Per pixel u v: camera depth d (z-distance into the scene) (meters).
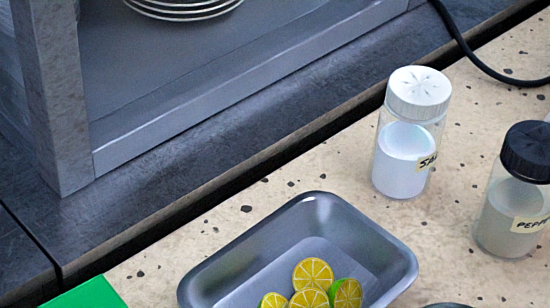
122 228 0.719
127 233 0.723
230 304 0.691
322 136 0.841
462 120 0.846
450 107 0.859
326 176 0.792
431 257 0.729
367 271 0.714
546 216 0.688
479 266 0.723
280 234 0.717
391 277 0.694
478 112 0.855
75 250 0.703
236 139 0.794
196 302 0.666
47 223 0.722
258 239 0.701
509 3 0.948
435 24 0.919
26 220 0.724
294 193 0.777
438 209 0.766
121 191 0.748
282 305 0.673
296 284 0.694
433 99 0.695
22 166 0.767
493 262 0.726
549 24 0.956
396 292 0.660
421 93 0.699
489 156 0.813
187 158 0.777
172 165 0.770
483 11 0.937
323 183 0.786
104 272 0.734
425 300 0.698
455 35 0.899
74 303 0.606
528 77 0.893
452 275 0.716
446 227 0.752
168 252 0.728
